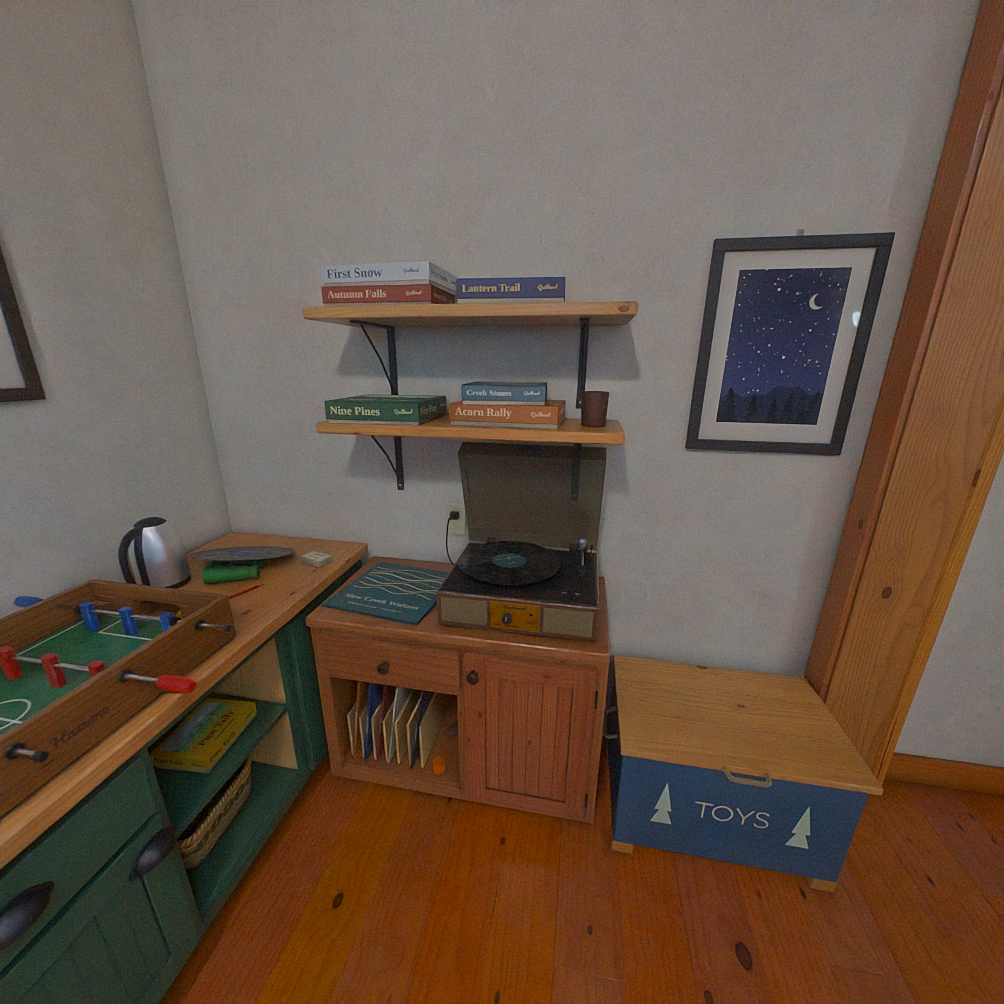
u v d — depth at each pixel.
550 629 1.150
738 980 1.041
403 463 1.549
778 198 1.129
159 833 0.877
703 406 1.302
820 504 1.333
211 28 1.251
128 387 1.336
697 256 1.200
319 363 1.495
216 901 1.069
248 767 1.293
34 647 0.980
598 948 1.098
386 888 1.221
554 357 1.348
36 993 0.689
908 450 1.124
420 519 1.603
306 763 1.413
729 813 1.199
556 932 1.128
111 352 1.281
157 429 1.437
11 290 1.032
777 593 1.440
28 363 1.074
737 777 1.105
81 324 1.200
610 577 1.533
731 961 1.074
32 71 1.058
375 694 1.426
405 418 1.195
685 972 1.055
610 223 1.215
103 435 1.275
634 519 1.455
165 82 1.317
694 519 1.418
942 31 0.982
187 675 0.951
